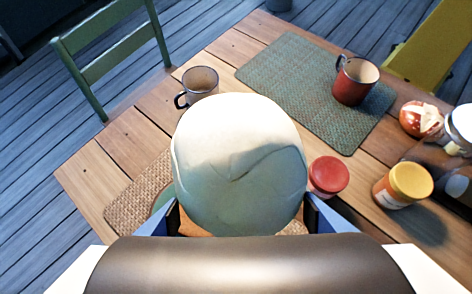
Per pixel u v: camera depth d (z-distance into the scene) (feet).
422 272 0.196
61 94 6.013
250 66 2.279
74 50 2.672
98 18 2.663
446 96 4.303
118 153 2.074
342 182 1.379
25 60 7.014
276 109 0.574
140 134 2.128
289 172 0.509
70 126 5.470
